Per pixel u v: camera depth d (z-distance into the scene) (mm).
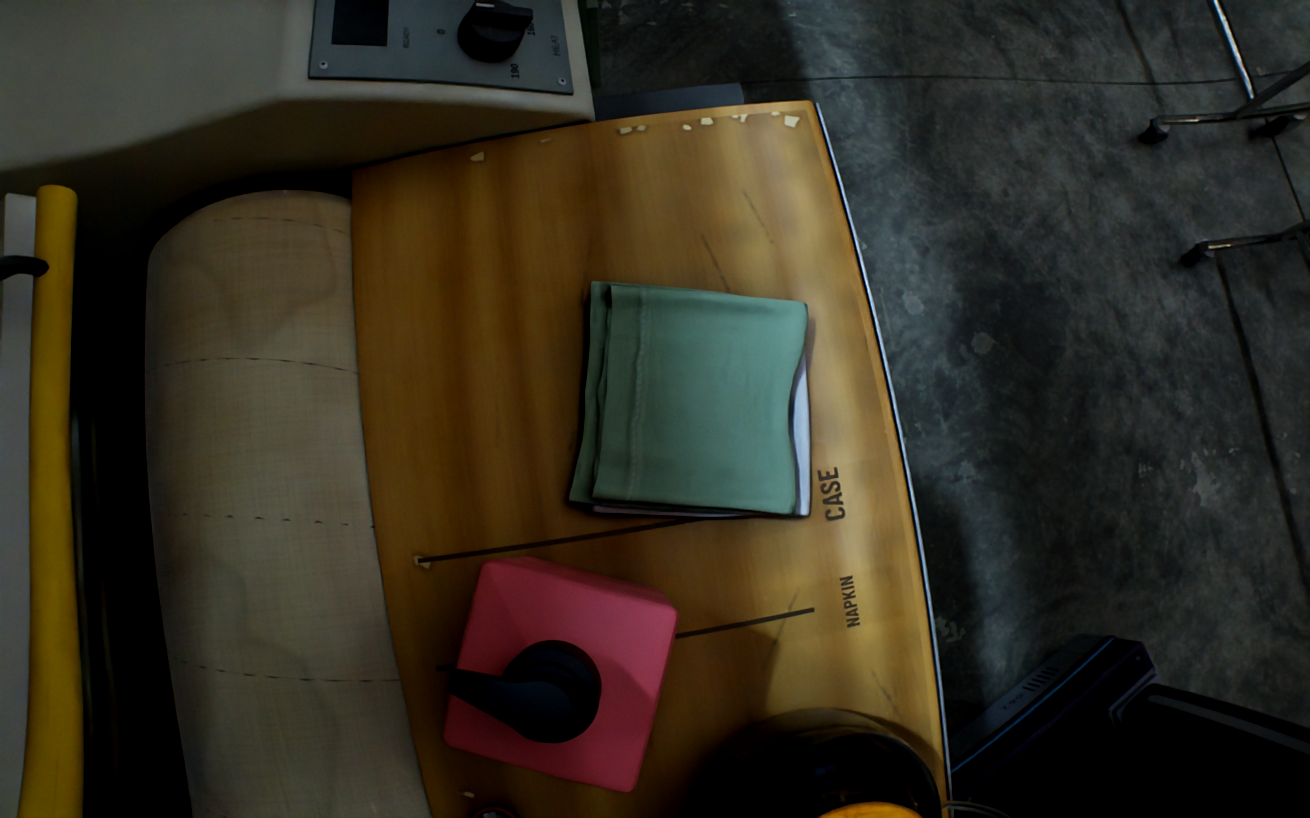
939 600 1323
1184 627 1325
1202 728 864
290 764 345
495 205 443
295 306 403
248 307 390
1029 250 1455
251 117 361
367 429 417
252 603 359
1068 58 1562
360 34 378
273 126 376
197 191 415
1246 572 1351
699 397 411
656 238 443
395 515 409
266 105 356
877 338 442
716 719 397
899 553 416
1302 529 1374
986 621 1318
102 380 442
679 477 405
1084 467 1378
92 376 430
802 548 415
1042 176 1491
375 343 426
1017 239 1458
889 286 1424
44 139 343
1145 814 1024
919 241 1445
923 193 1465
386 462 414
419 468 415
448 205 442
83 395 415
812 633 407
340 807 348
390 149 439
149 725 420
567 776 271
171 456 376
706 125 458
